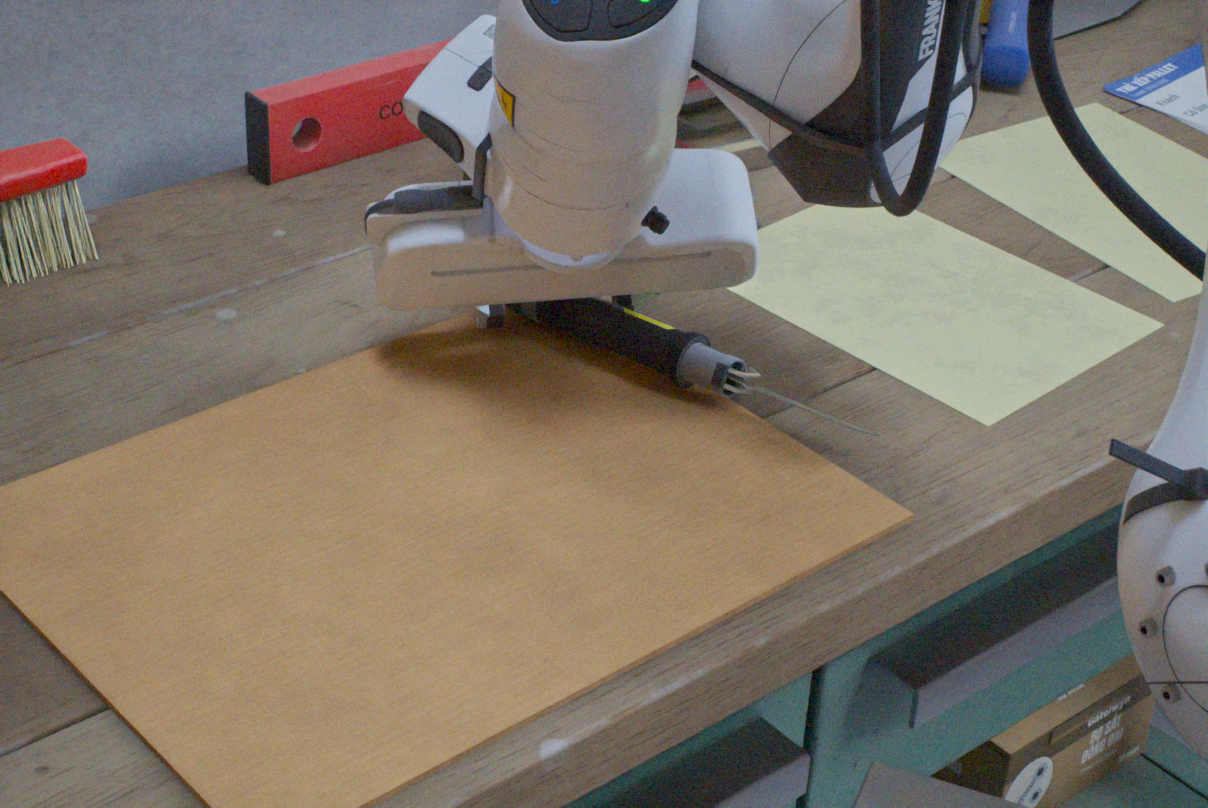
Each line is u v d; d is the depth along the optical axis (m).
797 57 0.892
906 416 1.099
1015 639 1.077
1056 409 1.112
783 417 1.092
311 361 1.116
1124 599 0.473
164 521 0.982
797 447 1.061
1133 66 1.510
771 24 0.897
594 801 0.952
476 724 0.872
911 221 1.287
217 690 0.883
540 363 1.118
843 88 0.877
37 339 1.121
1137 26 1.575
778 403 1.103
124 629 0.914
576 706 0.891
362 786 0.838
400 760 0.852
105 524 0.978
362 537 0.979
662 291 1.104
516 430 1.062
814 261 1.237
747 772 0.980
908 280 1.223
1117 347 1.169
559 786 0.881
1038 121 1.421
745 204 1.054
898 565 0.988
